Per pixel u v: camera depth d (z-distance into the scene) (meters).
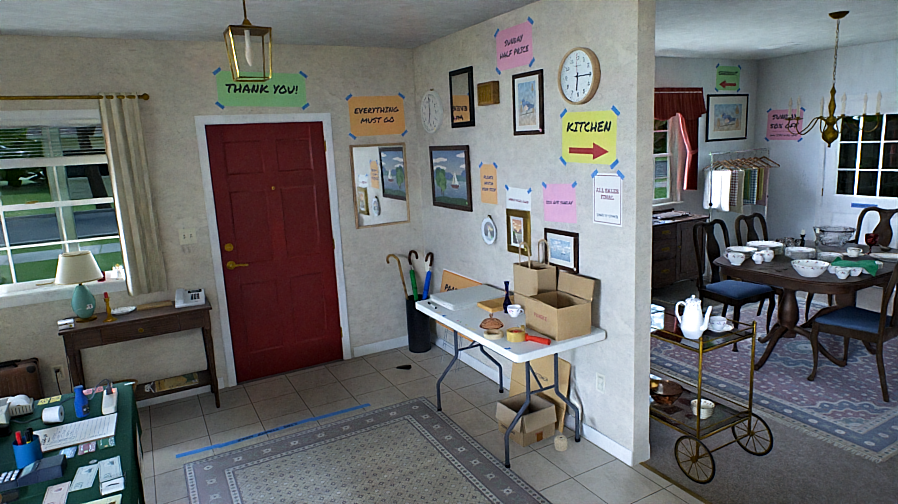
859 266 3.957
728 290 4.734
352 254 4.843
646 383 3.123
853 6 3.986
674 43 5.316
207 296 4.328
